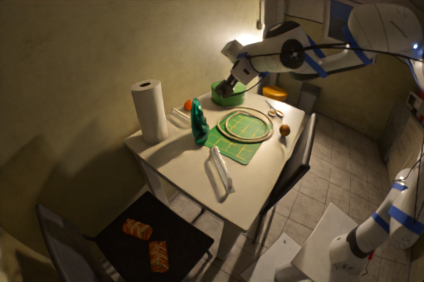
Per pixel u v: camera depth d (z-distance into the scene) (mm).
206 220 1094
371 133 1780
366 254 224
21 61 189
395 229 123
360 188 1155
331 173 1368
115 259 472
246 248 912
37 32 194
